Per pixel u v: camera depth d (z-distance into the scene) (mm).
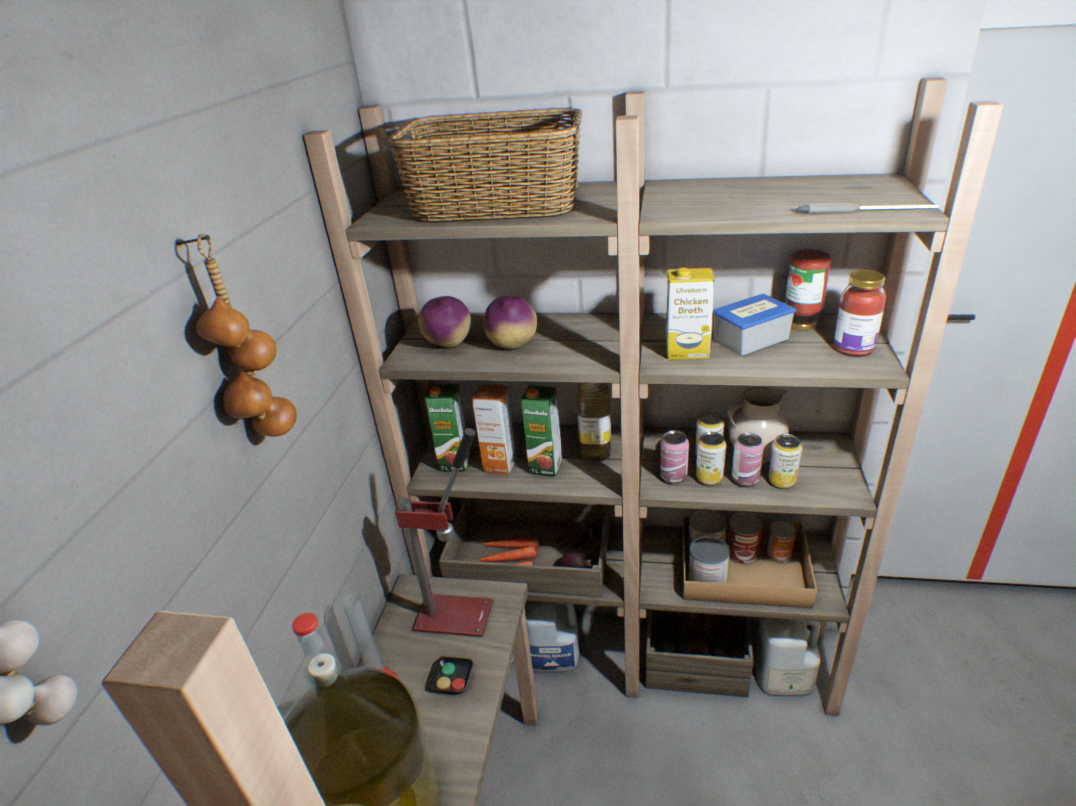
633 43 1358
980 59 1466
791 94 1364
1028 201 1606
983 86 1493
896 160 1400
